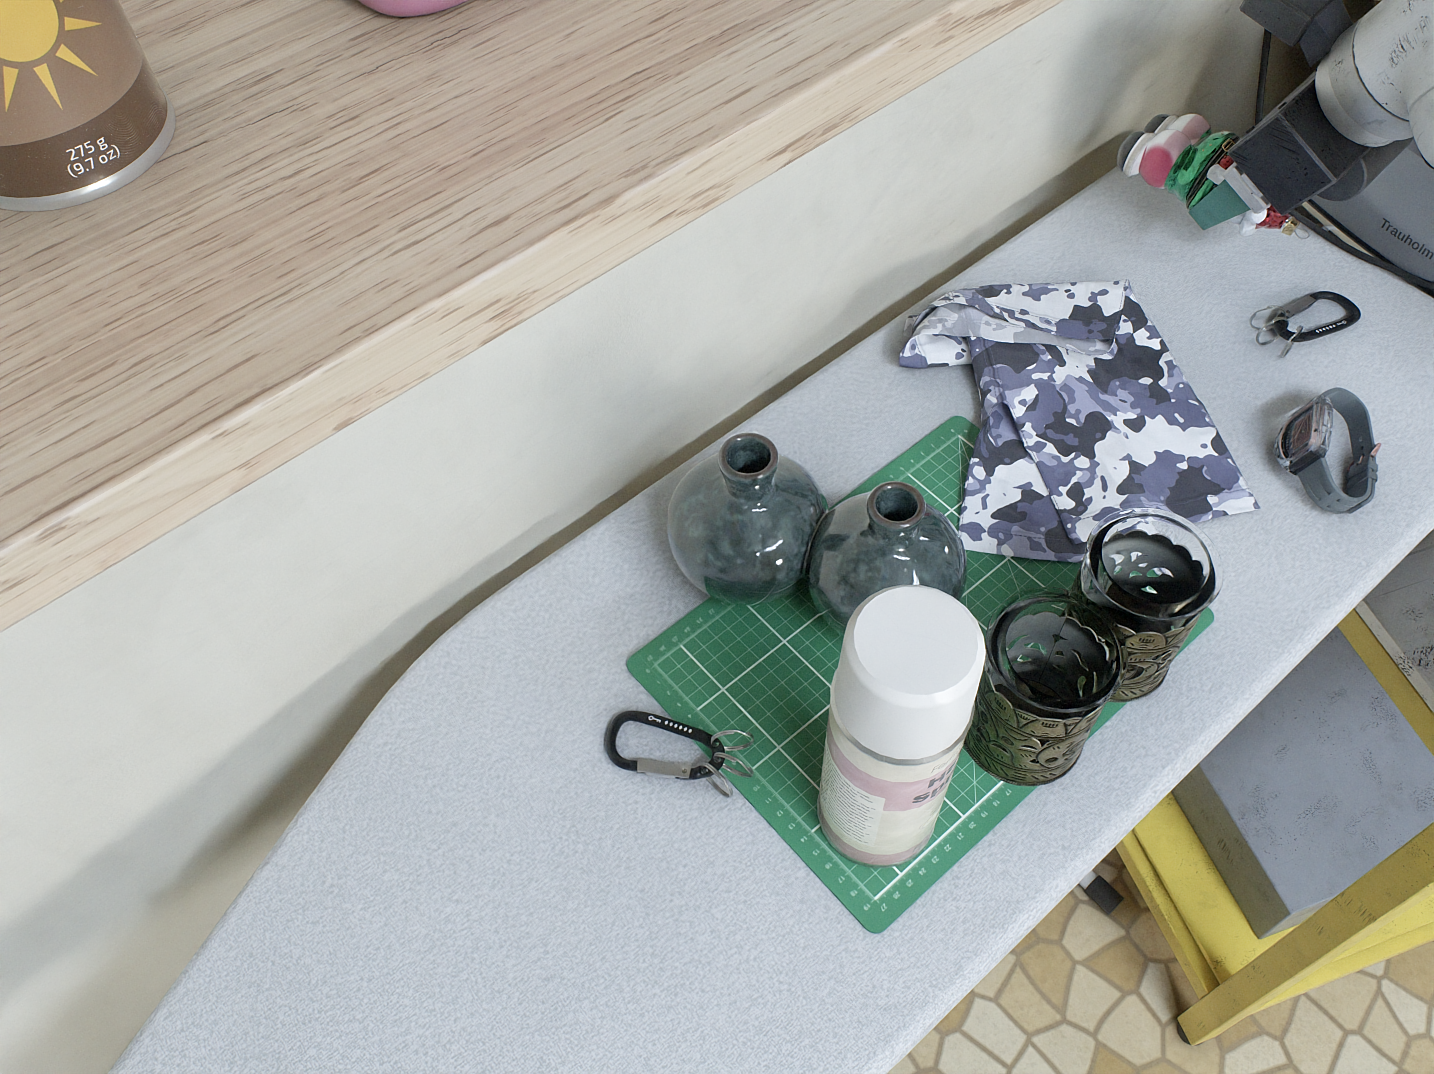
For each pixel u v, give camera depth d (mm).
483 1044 611
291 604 693
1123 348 868
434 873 662
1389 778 1339
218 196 304
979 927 639
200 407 264
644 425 822
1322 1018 1432
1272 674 722
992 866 658
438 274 287
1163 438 820
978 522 781
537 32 341
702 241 735
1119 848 1437
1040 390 829
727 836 670
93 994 814
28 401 267
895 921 642
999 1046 1423
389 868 664
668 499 803
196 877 807
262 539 643
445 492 723
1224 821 1336
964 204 926
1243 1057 1410
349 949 640
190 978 633
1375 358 860
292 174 309
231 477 273
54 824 677
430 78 330
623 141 313
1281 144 738
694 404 848
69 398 267
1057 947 1486
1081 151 1003
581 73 330
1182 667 724
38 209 302
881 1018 614
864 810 593
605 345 736
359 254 291
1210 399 842
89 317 281
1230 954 1332
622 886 656
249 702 725
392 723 714
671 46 336
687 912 647
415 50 338
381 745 706
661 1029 614
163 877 782
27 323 280
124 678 640
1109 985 1459
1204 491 794
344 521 678
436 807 684
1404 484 797
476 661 737
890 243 889
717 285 775
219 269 289
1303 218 932
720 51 334
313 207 301
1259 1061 1407
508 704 720
